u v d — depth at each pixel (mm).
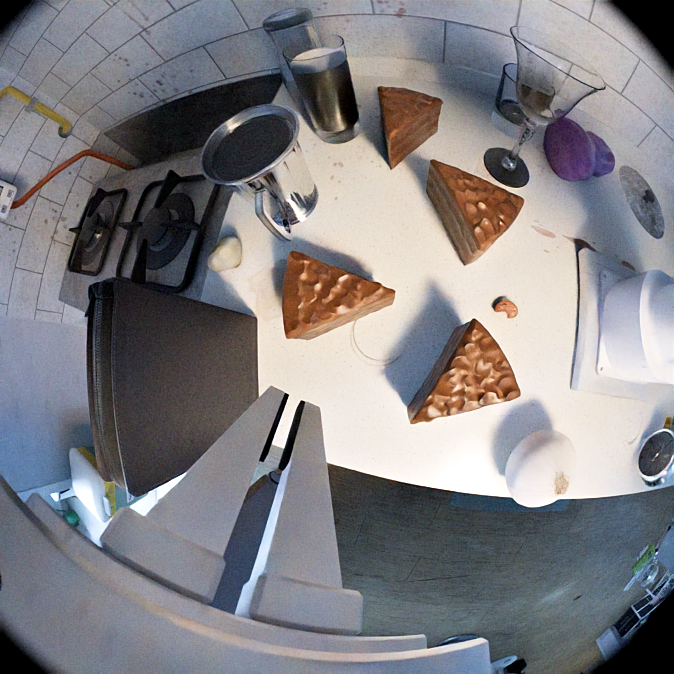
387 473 276
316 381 304
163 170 452
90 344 140
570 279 238
